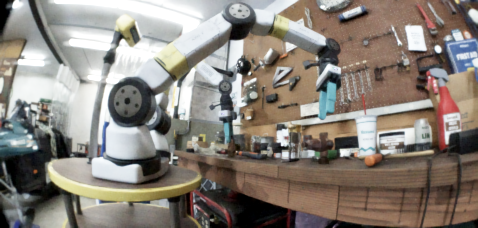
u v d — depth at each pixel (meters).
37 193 0.516
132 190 0.250
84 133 3.149
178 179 0.419
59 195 1.045
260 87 1.586
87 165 0.341
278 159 0.692
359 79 0.891
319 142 0.420
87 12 1.161
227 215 0.751
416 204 0.171
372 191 0.255
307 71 1.227
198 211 1.124
